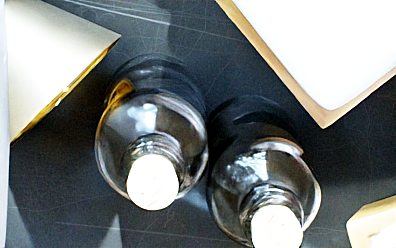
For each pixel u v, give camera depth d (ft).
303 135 1.266
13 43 1.057
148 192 0.928
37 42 1.056
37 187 1.272
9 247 1.295
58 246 1.297
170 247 1.304
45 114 1.222
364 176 1.286
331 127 1.264
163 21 1.214
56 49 1.053
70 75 1.038
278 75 1.119
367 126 1.266
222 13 1.215
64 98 1.238
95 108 1.244
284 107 1.254
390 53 1.075
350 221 1.182
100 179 1.272
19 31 1.062
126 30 1.216
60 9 1.116
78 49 1.056
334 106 1.091
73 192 1.276
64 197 1.277
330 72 1.103
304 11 1.133
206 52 1.228
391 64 1.076
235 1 1.052
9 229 1.287
